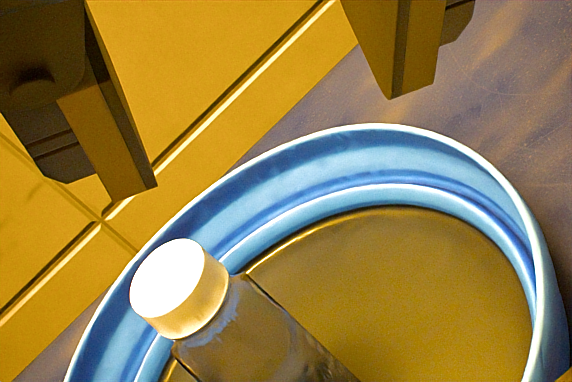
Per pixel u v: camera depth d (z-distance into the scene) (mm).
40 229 680
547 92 403
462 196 382
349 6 168
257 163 418
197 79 682
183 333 307
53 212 679
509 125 404
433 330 363
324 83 480
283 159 417
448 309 365
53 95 126
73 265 701
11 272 684
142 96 671
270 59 699
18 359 713
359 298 389
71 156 152
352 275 398
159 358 423
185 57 672
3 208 663
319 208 420
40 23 113
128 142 145
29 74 119
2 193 658
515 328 348
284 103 718
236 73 693
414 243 392
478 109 418
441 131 422
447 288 371
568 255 356
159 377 422
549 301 312
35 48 116
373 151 404
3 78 119
